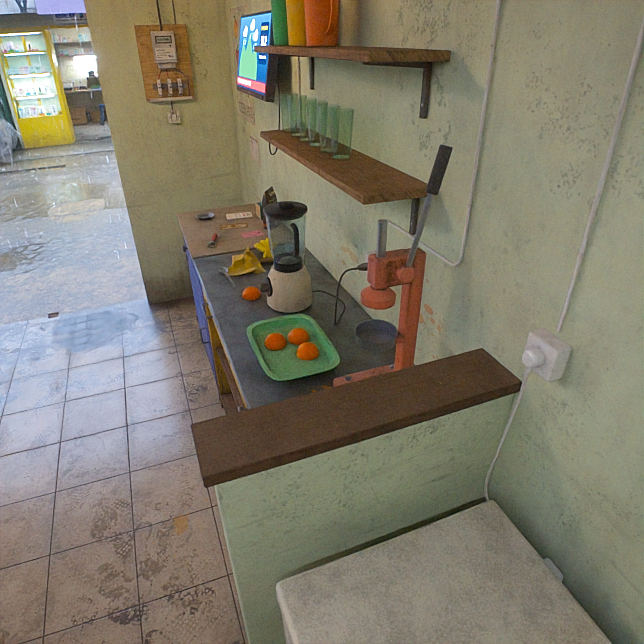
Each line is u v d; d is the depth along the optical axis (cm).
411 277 108.0
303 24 141.4
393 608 84.0
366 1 125.8
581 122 73.1
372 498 101.2
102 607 163.6
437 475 106.4
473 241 105.1
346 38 141.2
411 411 91.4
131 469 218.2
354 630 80.8
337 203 174.8
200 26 276.0
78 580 172.0
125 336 315.2
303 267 166.1
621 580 83.1
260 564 98.2
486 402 99.2
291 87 195.9
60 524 192.5
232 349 149.4
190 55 281.8
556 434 92.4
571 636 78.9
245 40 216.6
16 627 156.6
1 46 793.9
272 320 159.3
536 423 97.4
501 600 84.8
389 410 91.7
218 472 78.9
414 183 116.8
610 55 65.9
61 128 885.3
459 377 100.2
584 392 83.7
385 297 110.4
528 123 83.2
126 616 161.1
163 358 293.6
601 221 73.6
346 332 157.4
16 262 425.8
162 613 162.3
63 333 318.7
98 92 1124.6
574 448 88.6
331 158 140.5
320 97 169.3
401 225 133.9
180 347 303.8
